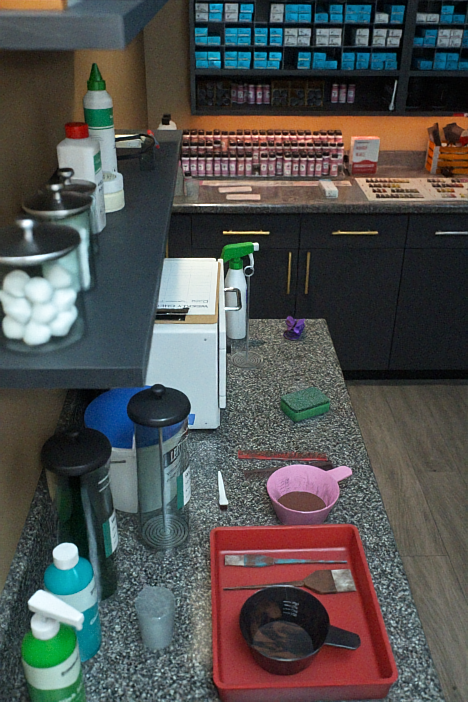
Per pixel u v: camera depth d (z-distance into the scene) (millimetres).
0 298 730
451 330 3210
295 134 3243
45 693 859
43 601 823
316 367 1733
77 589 936
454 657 2068
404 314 3162
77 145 972
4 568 1001
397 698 962
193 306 1446
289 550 1193
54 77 1337
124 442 1176
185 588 1125
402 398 3278
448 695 1961
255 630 1042
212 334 1367
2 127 1003
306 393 1571
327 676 987
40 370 702
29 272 909
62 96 1408
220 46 3132
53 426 1313
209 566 1166
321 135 3250
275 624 1057
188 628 1058
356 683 926
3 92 1009
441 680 2002
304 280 3066
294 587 1050
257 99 3179
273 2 2971
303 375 1699
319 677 985
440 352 3266
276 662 951
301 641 1031
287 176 3230
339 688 936
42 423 1229
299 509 1275
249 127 3319
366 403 3238
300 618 1052
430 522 2561
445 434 3034
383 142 3372
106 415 1242
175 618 1074
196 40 2924
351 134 3349
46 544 1165
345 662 1006
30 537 1083
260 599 1045
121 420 1230
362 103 3220
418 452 2922
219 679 948
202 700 956
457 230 2972
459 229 2970
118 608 1089
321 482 1298
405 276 3070
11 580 1008
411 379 3424
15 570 1024
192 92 2997
